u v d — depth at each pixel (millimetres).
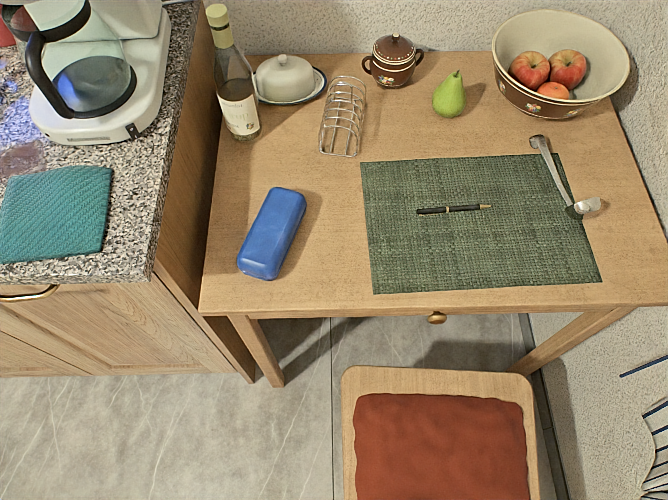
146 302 812
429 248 799
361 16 974
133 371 1257
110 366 1224
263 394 1414
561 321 1251
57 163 698
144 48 755
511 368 1373
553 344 1105
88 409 1397
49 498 1288
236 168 884
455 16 979
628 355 967
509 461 890
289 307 753
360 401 957
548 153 867
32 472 1319
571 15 918
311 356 1467
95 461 1331
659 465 793
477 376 986
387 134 920
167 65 793
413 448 900
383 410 935
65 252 619
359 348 1477
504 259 787
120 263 619
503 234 811
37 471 1320
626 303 755
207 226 933
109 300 804
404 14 972
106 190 664
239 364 1215
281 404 1400
